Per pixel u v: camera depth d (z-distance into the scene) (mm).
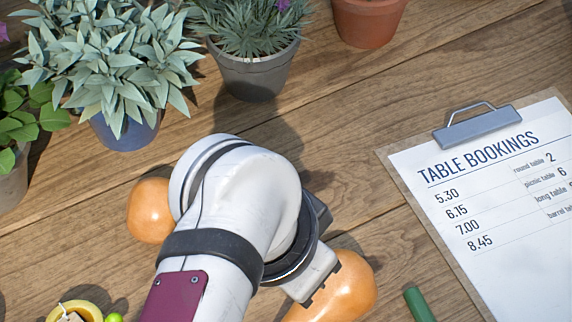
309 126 1061
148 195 922
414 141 1041
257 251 491
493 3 1183
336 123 1063
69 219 986
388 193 1001
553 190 994
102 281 938
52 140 1054
